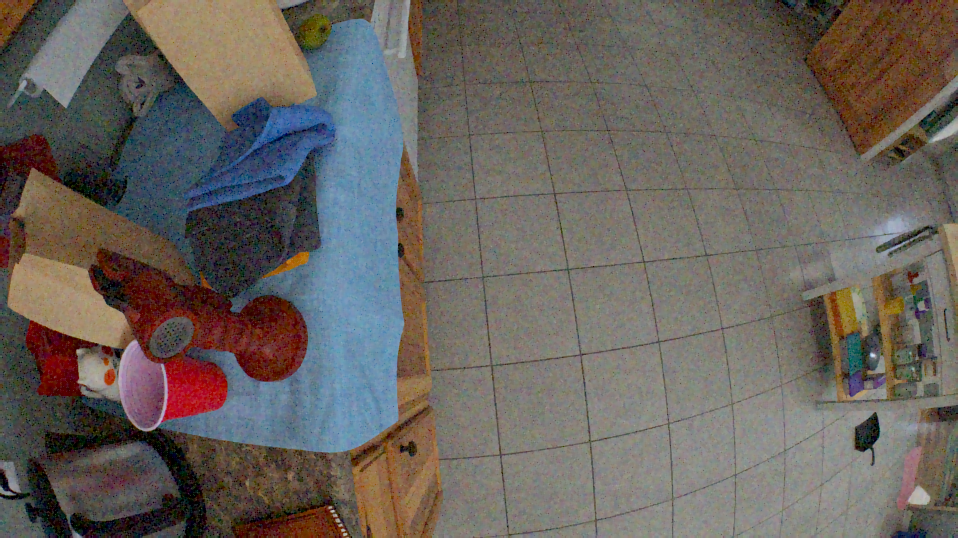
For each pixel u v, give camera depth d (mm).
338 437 330
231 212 340
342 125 444
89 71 324
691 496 1061
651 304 1300
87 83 329
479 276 1326
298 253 353
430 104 1573
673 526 1024
